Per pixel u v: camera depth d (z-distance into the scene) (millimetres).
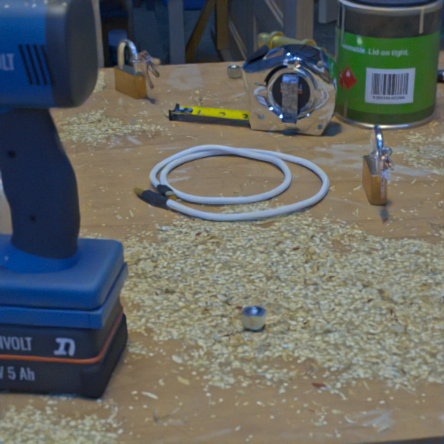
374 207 879
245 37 3697
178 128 1066
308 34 2566
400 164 966
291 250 801
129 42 1137
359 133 1044
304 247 806
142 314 719
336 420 605
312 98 1014
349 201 891
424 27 1005
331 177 940
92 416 611
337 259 790
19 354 618
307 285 755
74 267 612
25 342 614
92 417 611
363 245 810
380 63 1017
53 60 529
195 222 854
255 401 623
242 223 846
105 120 1082
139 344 684
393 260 783
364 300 729
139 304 733
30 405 622
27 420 608
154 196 884
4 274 606
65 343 610
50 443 588
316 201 882
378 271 770
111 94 1173
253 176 945
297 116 1030
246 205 884
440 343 680
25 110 562
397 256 791
